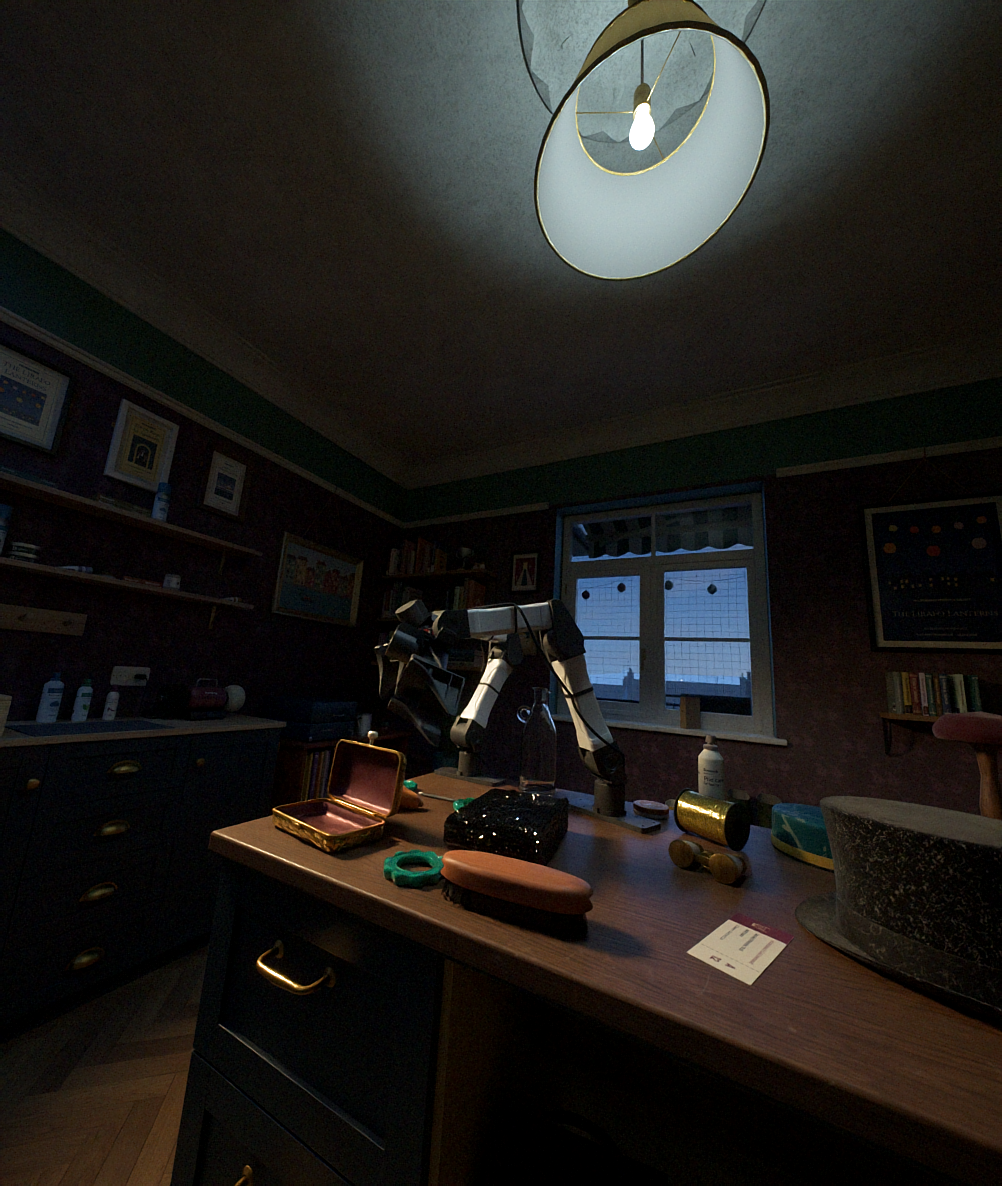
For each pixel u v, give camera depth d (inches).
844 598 83.40
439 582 130.62
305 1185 20.15
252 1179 21.50
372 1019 20.46
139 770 61.93
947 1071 12.81
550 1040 27.85
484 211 62.23
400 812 33.24
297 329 86.38
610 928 19.20
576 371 92.72
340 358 93.63
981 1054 13.54
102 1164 39.49
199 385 87.20
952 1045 13.82
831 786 79.09
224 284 77.20
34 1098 44.86
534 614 35.66
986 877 16.04
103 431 73.30
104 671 72.53
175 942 65.06
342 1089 20.51
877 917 18.29
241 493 93.77
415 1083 18.59
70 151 58.26
